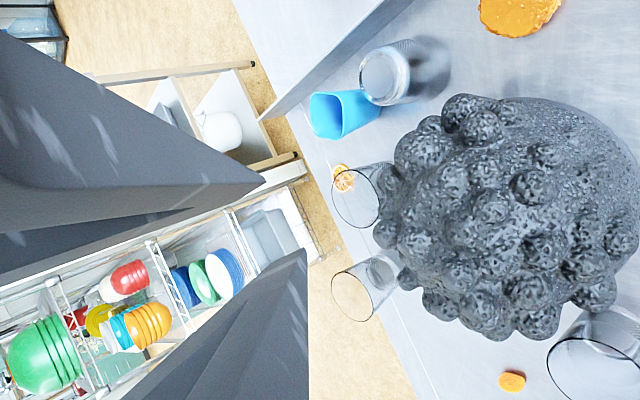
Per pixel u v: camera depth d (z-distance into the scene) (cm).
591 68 39.1
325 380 267.6
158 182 5.0
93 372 579.9
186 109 181.9
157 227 7.5
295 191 204.6
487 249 32.5
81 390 588.4
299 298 7.1
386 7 47.6
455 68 48.7
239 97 208.2
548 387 53.3
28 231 5.6
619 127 39.0
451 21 47.3
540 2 38.4
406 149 37.9
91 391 140.1
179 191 5.7
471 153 35.0
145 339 150.1
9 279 5.7
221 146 209.6
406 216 37.4
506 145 34.9
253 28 73.2
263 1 69.1
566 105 41.0
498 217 31.3
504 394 58.8
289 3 64.9
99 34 360.7
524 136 35.9
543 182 30.4
